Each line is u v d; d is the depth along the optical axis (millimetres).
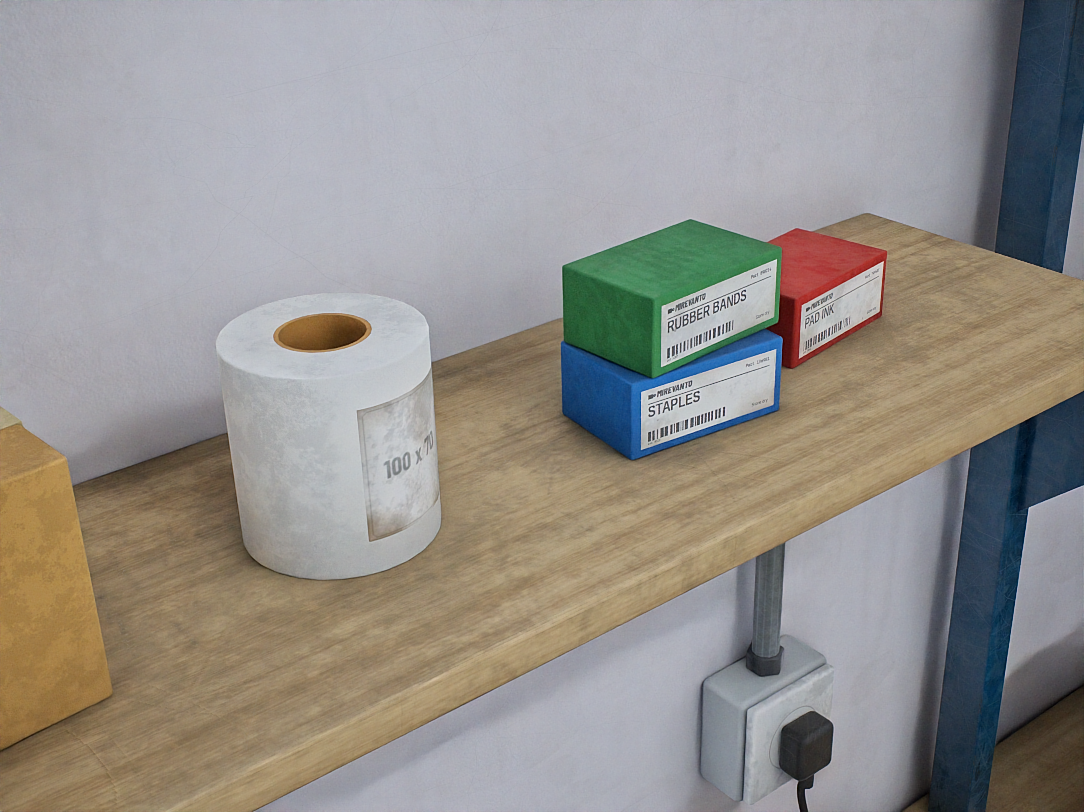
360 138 711
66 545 500
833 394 738
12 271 625
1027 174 1014
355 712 523
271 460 578
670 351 668
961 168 1031
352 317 608
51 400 656
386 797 882
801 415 718
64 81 611
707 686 1041
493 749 929
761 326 710
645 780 1045
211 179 669
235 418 583
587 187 815
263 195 688
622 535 624
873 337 798
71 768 500
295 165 694
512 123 767
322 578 598
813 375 758
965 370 758
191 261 676
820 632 1123
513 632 563
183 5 632
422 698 539
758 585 1016
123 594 594
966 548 1163
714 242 709
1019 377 749
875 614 1165
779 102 890
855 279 785
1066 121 985
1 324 630
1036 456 1096
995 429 731
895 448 686
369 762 863
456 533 629
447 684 544
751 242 707
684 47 825
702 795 1098
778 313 717
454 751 906
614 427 686
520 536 625
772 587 1012
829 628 1129
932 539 1180
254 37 658
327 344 617
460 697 551
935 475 1150
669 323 661
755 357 699
